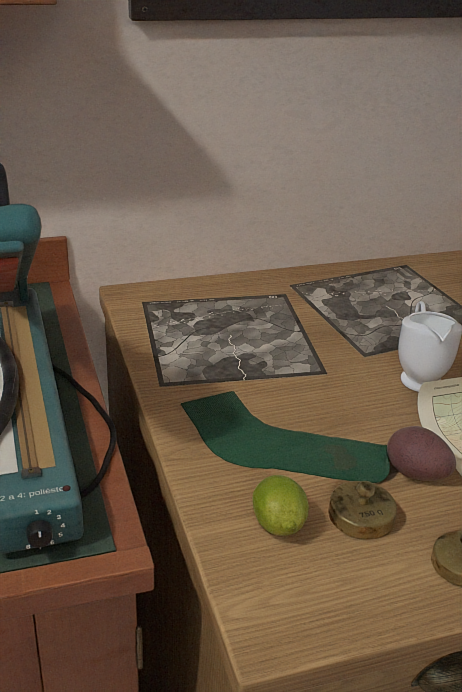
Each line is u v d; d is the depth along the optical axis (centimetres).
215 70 116.8
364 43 121.3
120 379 123.6
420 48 124.4
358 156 131.1
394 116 129.2
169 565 101.2
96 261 127.1
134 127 117.7
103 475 87.2
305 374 109.8
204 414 101.0
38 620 79.2
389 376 110.5
